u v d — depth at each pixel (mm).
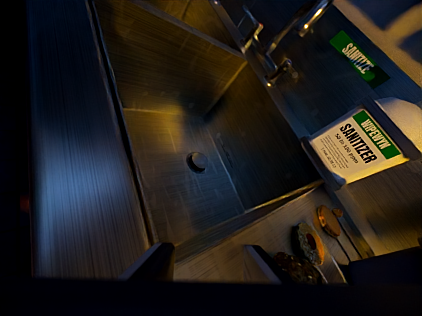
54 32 211
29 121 154
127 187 168
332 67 552
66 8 243
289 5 636
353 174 407
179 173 580
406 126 350
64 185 141
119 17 373
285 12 648
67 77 191
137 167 186
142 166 517
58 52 200
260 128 605
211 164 689
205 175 641
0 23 1116
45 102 165
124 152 187
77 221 134
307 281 212
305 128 611
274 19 678
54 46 201
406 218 454
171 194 525
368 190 504
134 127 571
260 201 615
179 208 517
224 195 645
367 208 508
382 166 375
